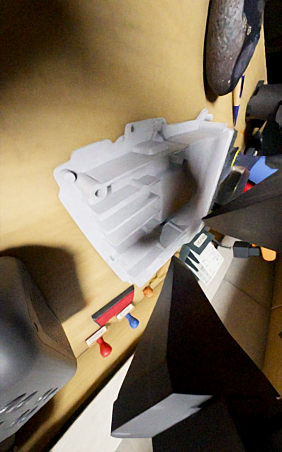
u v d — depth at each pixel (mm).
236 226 58
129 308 313
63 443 167
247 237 59
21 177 54
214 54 77
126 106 70
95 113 61
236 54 73
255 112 210
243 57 77
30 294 57
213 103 130
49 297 108
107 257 131
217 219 66
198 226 228
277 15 607
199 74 93
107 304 216
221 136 105
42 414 200
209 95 117
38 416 197
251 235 54
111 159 78
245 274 525
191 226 192
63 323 149
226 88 97
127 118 76
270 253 351
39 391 51
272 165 269
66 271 109
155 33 56
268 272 533
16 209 59
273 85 176
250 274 525
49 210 73
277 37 625
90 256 123
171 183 95
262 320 377
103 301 202
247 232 55
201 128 122
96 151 68
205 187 144
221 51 73
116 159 77
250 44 70
